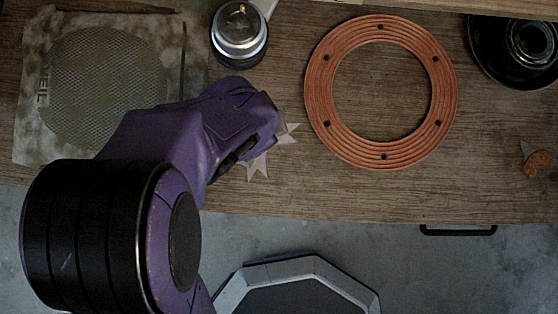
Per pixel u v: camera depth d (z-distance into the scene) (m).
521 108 0.975
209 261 1.728
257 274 1.515
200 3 1.024
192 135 0.420
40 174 0.330
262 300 1.465
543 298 1.673
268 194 0.939
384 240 1.743
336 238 1.747
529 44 1.004
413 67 0.997
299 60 1.001
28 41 0.997
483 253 1.724
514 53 0.944
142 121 0.429
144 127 0.420
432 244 1.736
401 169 0.949
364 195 0.938
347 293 1.471
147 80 0.965
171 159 0.378
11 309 1.674
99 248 0.295
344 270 1.718
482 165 0.949
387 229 1.752
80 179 0.322
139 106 0.960
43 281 0.302
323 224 1.759
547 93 0.982
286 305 1.461
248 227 1.758
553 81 0.949
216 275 1.716
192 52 0.994
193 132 0.422
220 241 1.746
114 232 0.296
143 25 0.990
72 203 0.309
